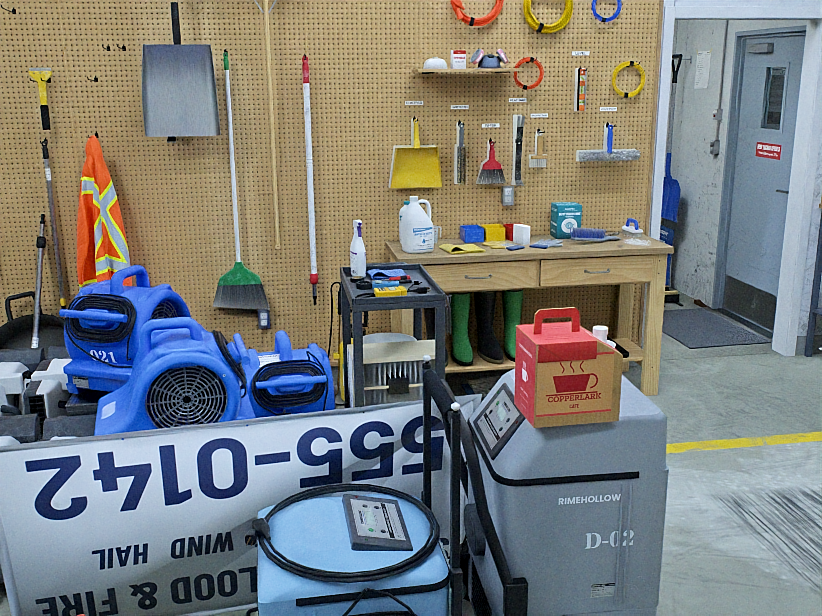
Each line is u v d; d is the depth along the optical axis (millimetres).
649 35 4738
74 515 2581
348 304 4132
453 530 2153
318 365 3729
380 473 2814
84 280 4435
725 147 6223
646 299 4674
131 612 2787
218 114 4289
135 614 2795
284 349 3742
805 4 4862
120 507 2611
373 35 4500
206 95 4328
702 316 6317
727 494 3665
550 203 4897
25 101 4311
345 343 4181
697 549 3245
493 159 4725
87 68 4317
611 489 2345
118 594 2744
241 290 4661
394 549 2212
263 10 4290
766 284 5912
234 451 2633
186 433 2563
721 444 4156
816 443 4158
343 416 2683
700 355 5466
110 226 4360
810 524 3416
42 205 4453
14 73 4269
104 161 4336
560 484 2321
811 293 5353
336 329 4886
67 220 4493
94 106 4369
